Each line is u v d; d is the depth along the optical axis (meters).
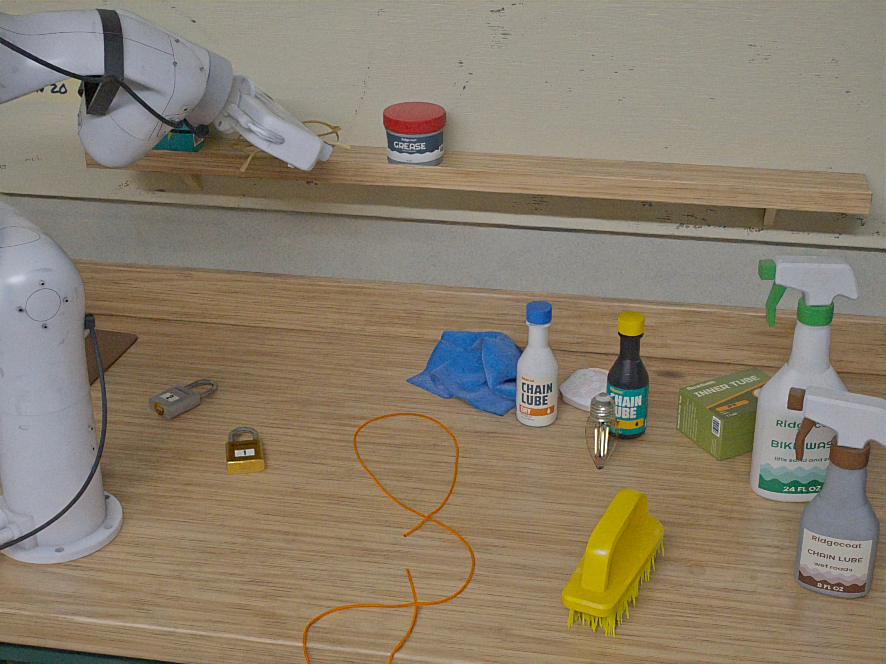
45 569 1.400
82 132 1.384
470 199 1.729
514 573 1.388
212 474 1.549
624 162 1.664
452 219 1.745
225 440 1.611
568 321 1.775
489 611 1.337
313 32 1.673
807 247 1.700
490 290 1.787
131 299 1.875
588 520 1.466
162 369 1.760
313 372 1.750
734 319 1.733
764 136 1.630
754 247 1.712
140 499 1.507
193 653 1.326
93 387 1.721
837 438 1.290
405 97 1.687
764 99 1.612
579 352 1.791
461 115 1.685
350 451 1.588
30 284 1.288
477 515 1.476
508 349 1.707
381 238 1.795
